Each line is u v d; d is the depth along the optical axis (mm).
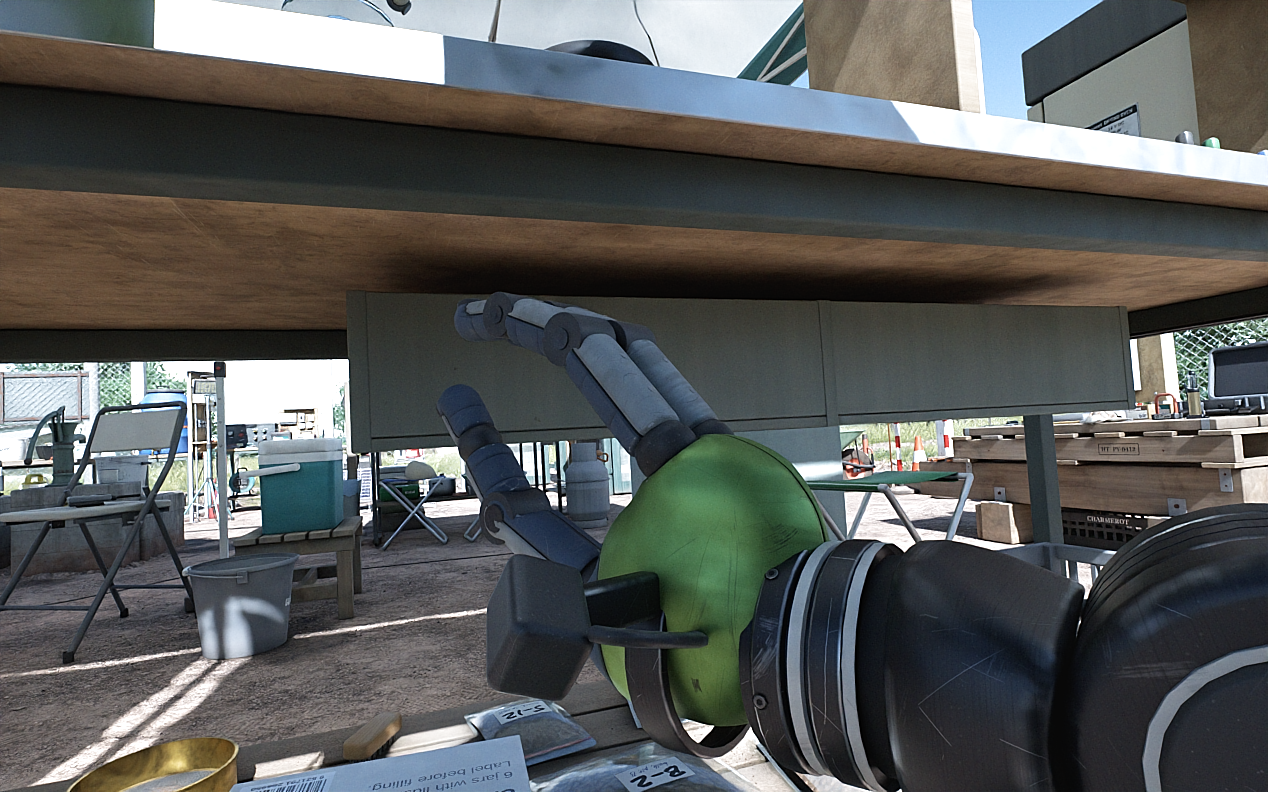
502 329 226
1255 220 590
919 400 721
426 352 551
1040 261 749
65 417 7514
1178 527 141
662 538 174
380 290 712
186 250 541
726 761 762
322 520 2385
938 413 728
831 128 386
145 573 3557
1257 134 711
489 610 144
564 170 376
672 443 183
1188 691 100
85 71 289
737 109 365
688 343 633
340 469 2620
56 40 267
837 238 612
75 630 2391
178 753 783
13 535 3566
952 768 120
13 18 258
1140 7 857
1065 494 2788
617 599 157
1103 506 2637
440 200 358
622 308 612
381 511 4817
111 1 269
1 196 415
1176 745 99
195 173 314
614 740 832
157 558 4058
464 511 5978
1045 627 126
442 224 513
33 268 566
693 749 175
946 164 449
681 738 171
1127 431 2515
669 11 2815
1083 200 518
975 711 117
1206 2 751
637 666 171
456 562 3356
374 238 537
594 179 382
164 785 753
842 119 389
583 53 352
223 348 872
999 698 115
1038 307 790
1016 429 2974
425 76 309
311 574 2547
